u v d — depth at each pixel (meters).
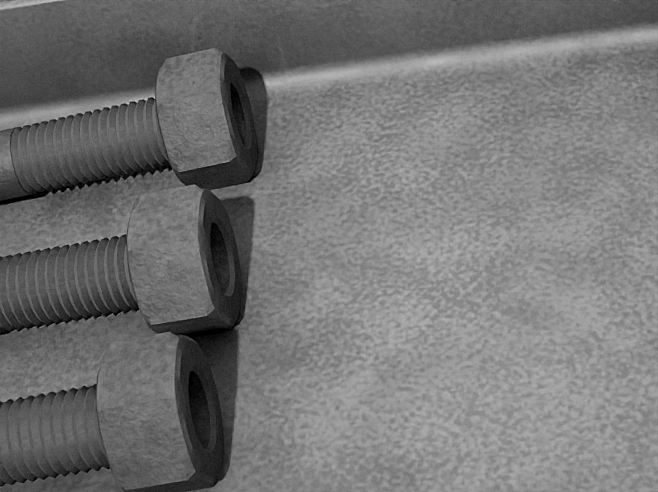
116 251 0.335
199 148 0.362
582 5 0.384
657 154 0.358
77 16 0.393
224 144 0.361
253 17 0.391
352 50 0.398
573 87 0.382
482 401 0.314
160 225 0.326
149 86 0.410
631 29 0.388
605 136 0.366
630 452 0.297
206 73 0.363
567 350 0.319
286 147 0.388
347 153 0.381
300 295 0.347
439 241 0.351
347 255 0.354
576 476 0.295
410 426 0.313
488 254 0.345
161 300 0.326
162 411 0.289
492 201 0.358
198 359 0.310
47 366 0.347
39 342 0.353
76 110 0.415
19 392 0.343
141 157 0.373
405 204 0.363
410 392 0.320
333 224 0.363
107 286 0.335
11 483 0.311
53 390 0.341
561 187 0.356
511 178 0.362
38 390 0.342
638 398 0.306
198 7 0.389
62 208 0.388
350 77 0.402
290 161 0.383
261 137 0.393
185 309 0.325
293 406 0.323
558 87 0.384
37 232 0.383
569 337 0.322
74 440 0.302
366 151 0.380
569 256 0.339
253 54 0.400
